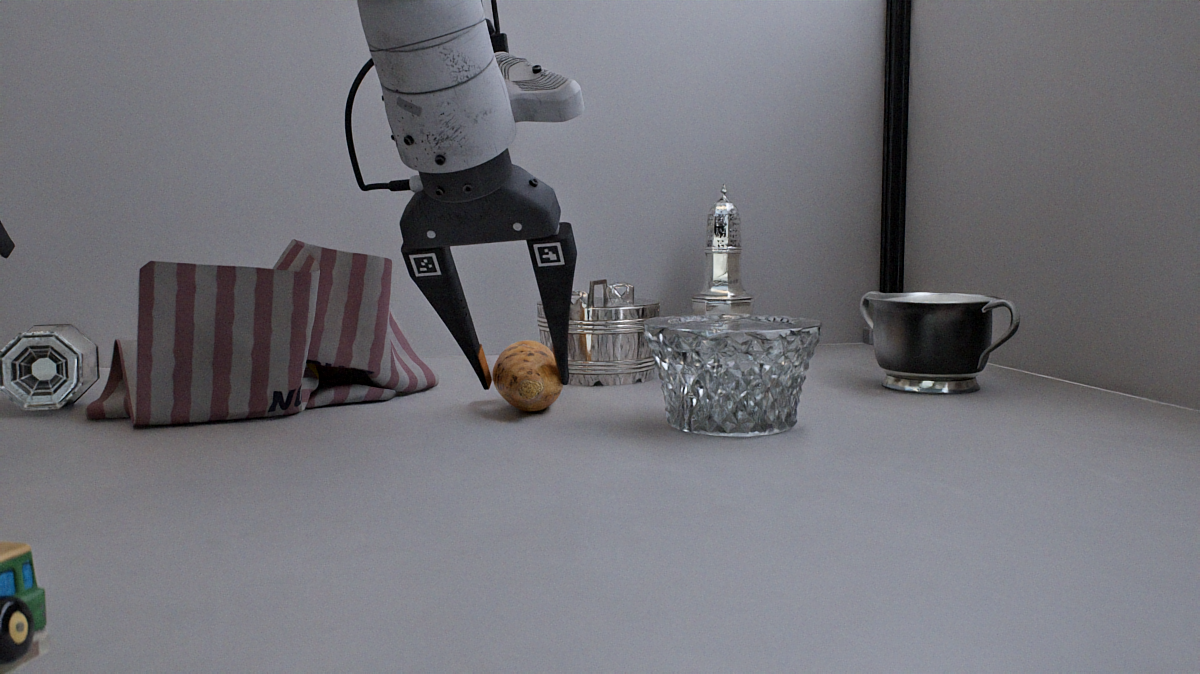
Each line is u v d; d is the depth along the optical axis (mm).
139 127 1032
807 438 697
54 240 1025
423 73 604
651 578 427
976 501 541
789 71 1171
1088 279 902
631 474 601
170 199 1044
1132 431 715
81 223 1029
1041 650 355
